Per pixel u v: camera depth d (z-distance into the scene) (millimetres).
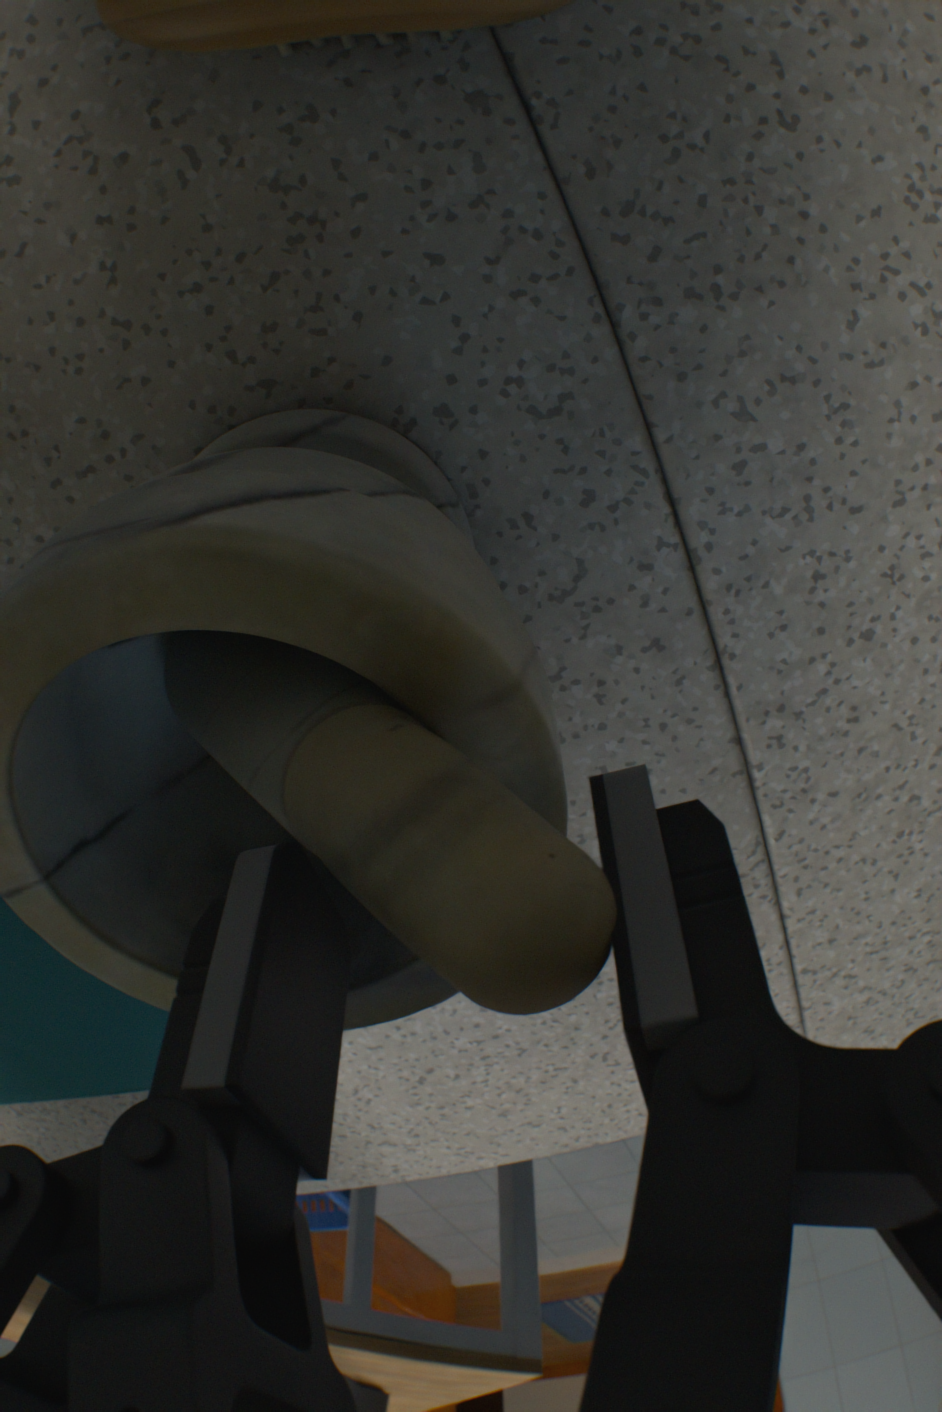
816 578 219
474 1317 2886
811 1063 69
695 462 203
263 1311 76
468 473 205
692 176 168
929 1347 1751
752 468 204
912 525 210
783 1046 67
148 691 178
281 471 135
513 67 157
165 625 113
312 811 107
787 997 309
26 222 171
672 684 236
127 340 187
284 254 178
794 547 214
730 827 262
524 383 194
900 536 212
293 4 125
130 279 180
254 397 195
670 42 152
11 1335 645
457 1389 631
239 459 140
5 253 174
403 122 163
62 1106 360
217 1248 65
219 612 112
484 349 190
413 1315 2246
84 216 171
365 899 97
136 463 203
